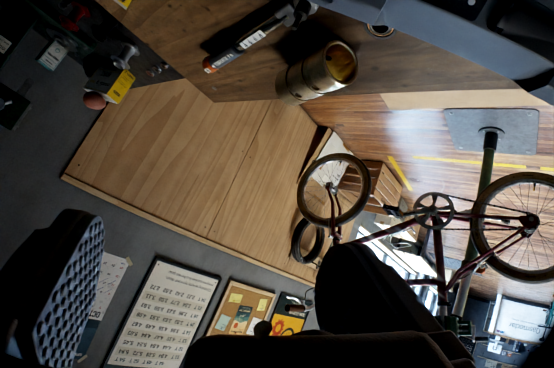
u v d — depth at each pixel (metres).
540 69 0.087
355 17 0.102
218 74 0.549
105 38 0.685
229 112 1.895
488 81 0.302
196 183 1.750
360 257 0.099
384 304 0.081
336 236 1.599
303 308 1.357
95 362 1.359
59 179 1.248
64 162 1.261
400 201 3.275
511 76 0.099
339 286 0.104
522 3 0.076
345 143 2.684
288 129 2.317
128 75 1.017
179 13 0.429
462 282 1.385
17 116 0.794
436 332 0.070
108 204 1.408
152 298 1.582
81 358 1.308
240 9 0.370
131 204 1.482
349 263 0.102
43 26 0.887
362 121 2.231
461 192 2.568
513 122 1.531
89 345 1.340
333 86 0.341
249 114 2.018
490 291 6.377
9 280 0.054
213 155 1.826
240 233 2.020
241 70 0.502
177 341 1.702
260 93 0.546
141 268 1.540
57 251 0.066
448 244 4.228
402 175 2.780
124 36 0.792
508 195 2.247
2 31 0.748
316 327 2.804
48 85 1.197
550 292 4.407
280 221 2.310
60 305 0.060
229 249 1.949
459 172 2.278
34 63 1.151
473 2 0.081
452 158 2.146
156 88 1.544
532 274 1.000
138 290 1.530
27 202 1.158
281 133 2.261
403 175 2.771
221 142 1.863
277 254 2.307
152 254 1.583
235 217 1.980
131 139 1.466
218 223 1.882
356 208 1.621
